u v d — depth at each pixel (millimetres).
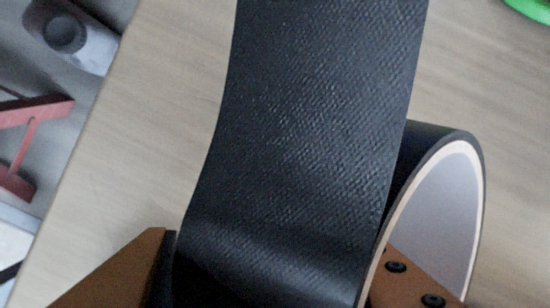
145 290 85
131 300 81
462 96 265
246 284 88
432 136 91
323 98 85
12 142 824
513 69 264
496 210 268
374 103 80
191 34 263
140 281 86
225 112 97
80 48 605
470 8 263
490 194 267
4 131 823
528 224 268
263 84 92
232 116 96
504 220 268
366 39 80
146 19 263
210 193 95
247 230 89
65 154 825
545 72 265
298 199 86
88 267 268
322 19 84
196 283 94
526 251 269
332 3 83
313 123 86
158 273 93
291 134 88
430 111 265
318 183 84
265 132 91
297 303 82
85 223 267
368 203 79
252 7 93
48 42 587
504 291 269
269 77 91
